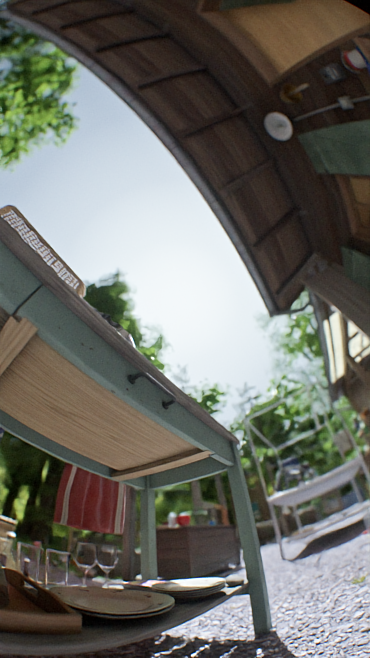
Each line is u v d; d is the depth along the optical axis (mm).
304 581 520
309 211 1658
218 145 1346
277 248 1946
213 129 1270
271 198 1717
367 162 591
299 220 1944
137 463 673
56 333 330
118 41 562
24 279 316
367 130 419
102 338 443
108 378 390
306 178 1324
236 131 1334
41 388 418
